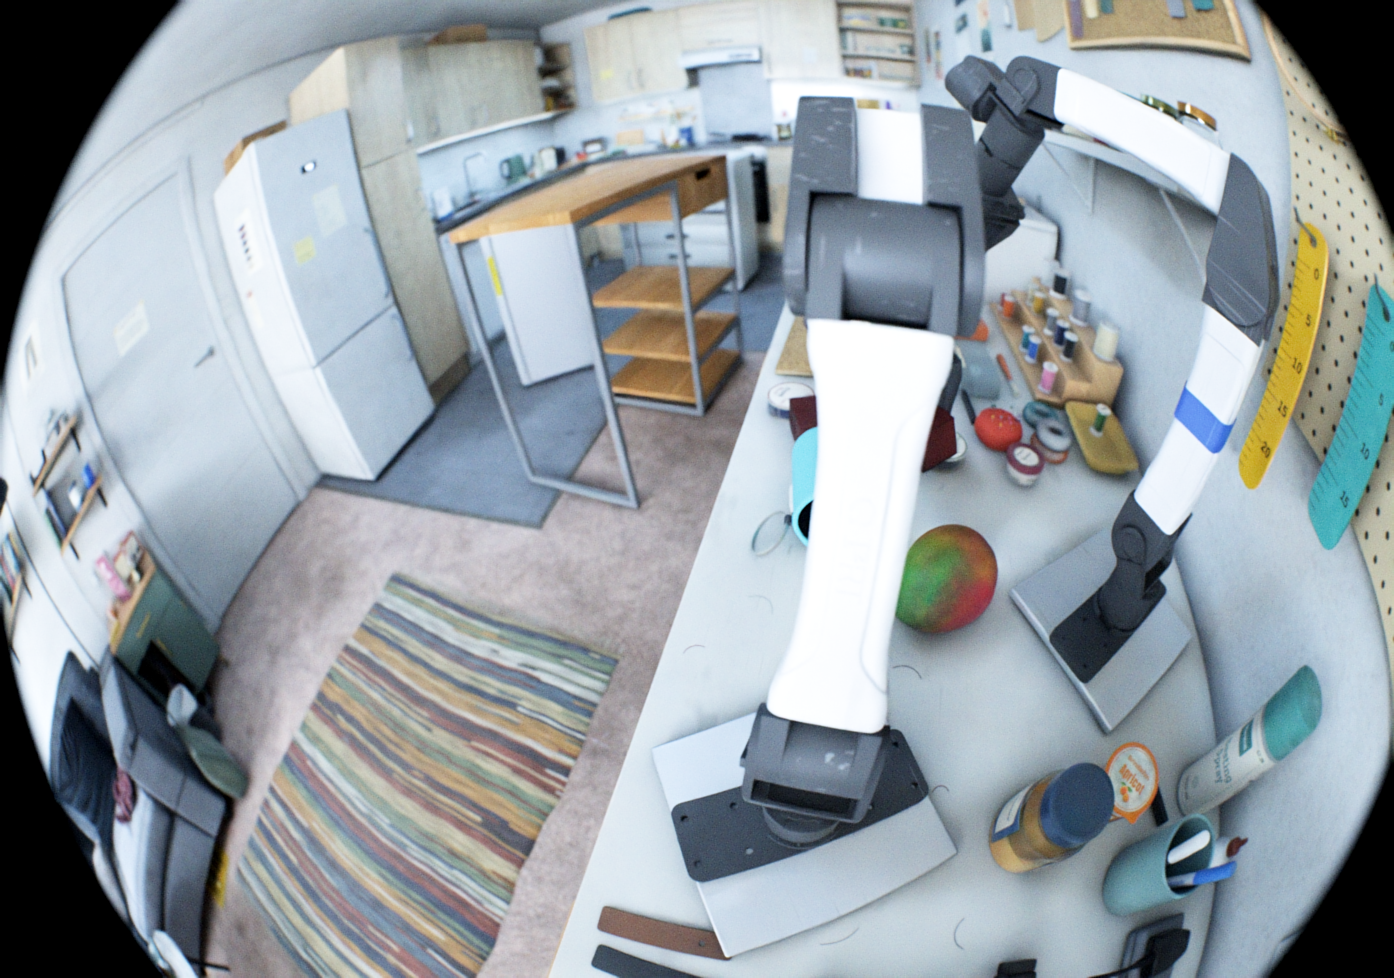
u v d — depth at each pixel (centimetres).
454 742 113.6
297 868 74.1
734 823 33.5
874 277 19.6
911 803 32.6
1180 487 28.4
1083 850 26.3
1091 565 46.6
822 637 23.7
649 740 41.7
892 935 26.1
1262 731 16.0
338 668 130.2
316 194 128.5
